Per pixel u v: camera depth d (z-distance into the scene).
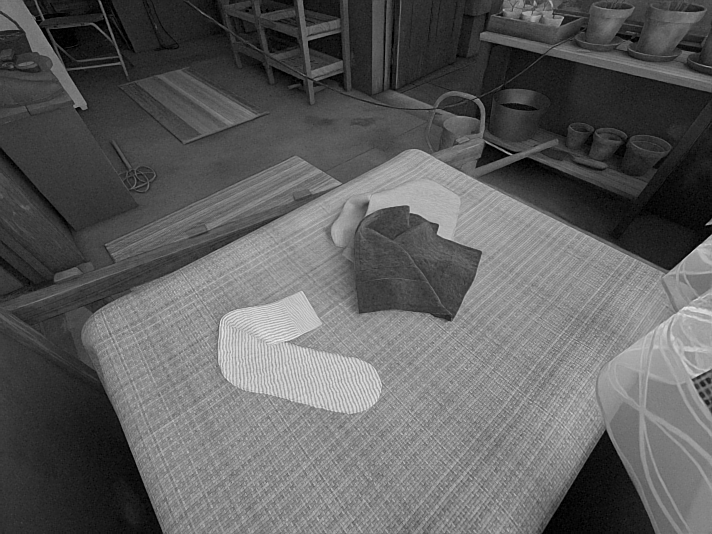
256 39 2.899
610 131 1.413
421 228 0.600
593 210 1.516
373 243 0.566
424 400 0.433
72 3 4.242
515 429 0.403
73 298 0.732
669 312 0.513
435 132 2.056
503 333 0.495
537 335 0.491
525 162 1.800
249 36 3.603
